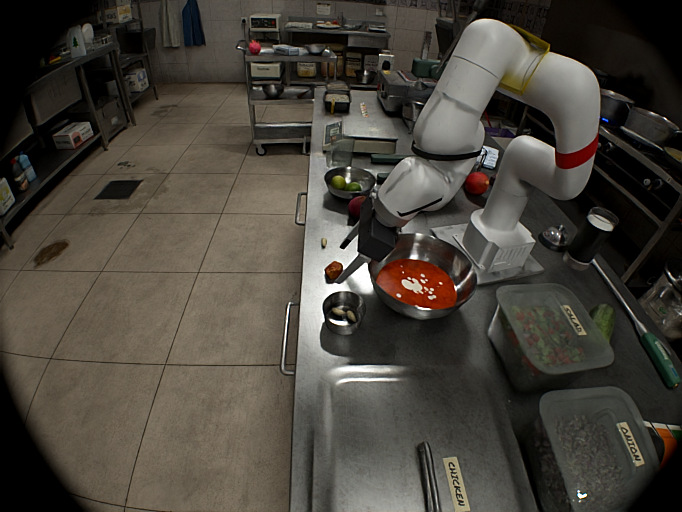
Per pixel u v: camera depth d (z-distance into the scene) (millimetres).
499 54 396
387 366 474
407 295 631
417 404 431
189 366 1423
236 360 1470
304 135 3076
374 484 355
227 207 2360
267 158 2989
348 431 398
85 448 1096
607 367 569
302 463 425
